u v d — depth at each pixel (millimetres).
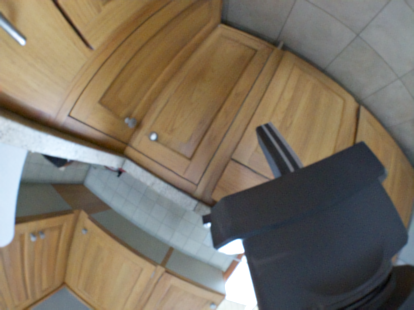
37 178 573
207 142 554
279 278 52
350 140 589
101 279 673
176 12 349
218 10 533
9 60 60
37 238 392
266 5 507
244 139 541
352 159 67
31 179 526
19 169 145
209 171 541
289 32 593
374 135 585
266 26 627
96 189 1052
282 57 604
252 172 527
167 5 299
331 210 60
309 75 607
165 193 476
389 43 290
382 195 52
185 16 400
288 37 625
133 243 803
